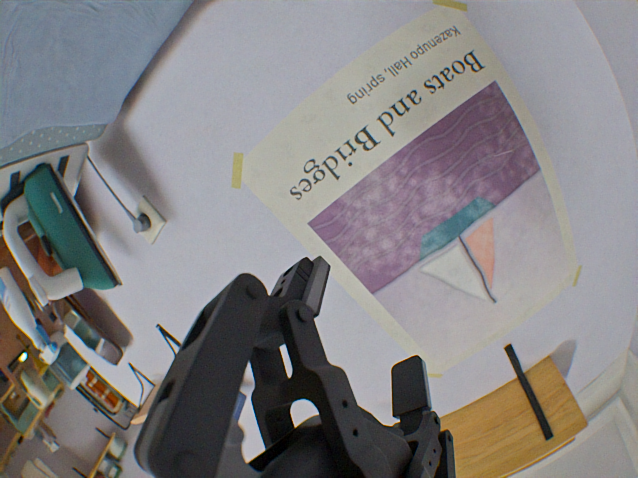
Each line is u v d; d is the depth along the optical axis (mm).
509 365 584
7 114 91
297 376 66
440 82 325
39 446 671
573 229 397
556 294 470
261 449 952
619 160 302
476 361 577
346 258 472
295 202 434
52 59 111
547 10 204
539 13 216
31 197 206
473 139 358
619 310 480
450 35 285
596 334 528
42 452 657
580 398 685
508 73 296
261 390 73
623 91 213
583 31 194
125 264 535
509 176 376
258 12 292
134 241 501
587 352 568
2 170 131
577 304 480
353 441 54
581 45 215
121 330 666
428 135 366
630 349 546
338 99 355
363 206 427
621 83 204
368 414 76
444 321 520
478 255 447
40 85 121
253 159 407
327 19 296
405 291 492
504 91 312
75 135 260
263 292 72
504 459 429
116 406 1466
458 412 676
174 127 386
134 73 277
